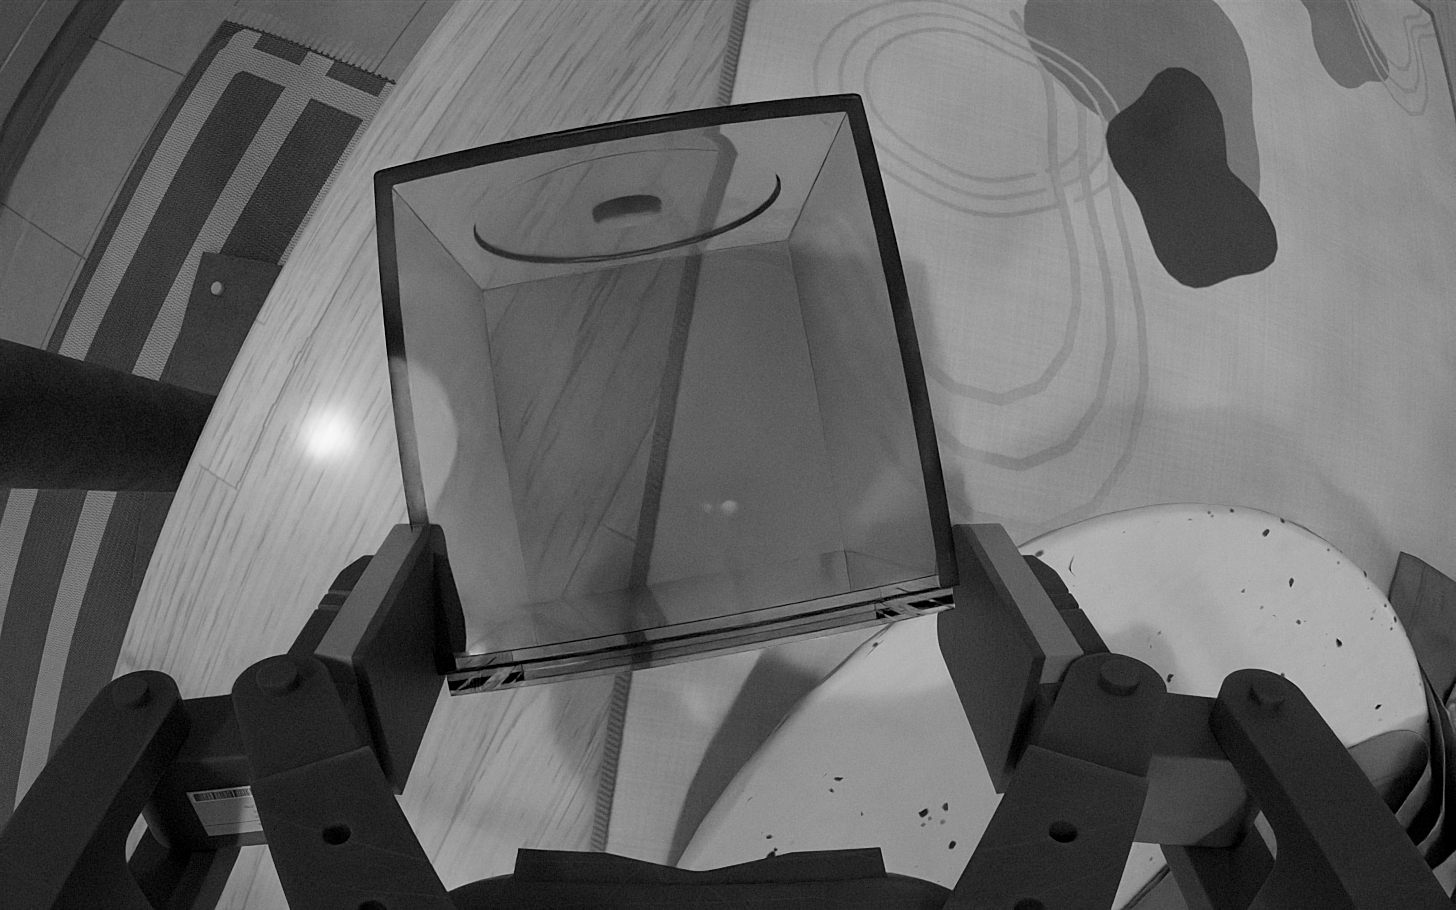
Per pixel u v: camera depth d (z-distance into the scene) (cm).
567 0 20.0
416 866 5.6
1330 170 22.3
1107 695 8.3
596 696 19.4
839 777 18.0
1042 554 17.7
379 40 109.1
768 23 20.4
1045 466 20.6
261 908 18.2
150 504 101.4
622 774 19.2
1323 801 6.3
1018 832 6.0
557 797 19.2
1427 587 21.8
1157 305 21.1
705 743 19.4
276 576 18.7
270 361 18.9
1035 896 5.3
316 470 19.0
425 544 11.5
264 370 18.9
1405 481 22.1
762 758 17.0
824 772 17.8
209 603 18.5
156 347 103.5
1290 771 6.8
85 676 99.8
